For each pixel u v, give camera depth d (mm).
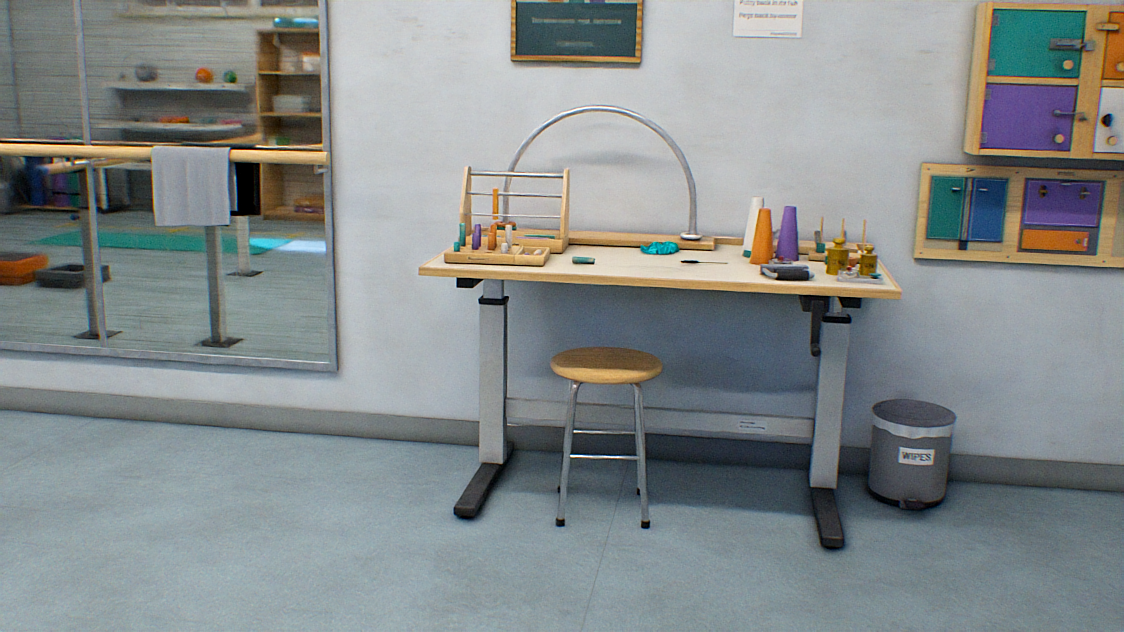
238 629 2511
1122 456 3430
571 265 3024
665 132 3308
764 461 3612
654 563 2897
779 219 3435
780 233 3161
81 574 2759
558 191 3528
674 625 2574
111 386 3958
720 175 3434
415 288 3682
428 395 3764
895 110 3304
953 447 3512
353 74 3548
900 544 3038
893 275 3418
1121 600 2723
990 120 3126
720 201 3452
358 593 2699
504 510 3226
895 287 2804
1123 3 3132
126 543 2945
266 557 2884
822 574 2849
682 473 3550
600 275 2888
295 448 3708
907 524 3175
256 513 3165
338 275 3716
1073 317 3358
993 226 3307
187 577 2759
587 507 3260
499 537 3040
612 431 3303
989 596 2739
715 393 3598
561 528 3108
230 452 3656
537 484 3433
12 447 3652
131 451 3643
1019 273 3354
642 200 3491
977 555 2974
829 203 3399
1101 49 3034
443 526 3105
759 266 3066
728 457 3629
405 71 3519
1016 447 3479
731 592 2742
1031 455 3477
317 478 3444
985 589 2776
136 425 3904
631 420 3393
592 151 3481
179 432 3841
